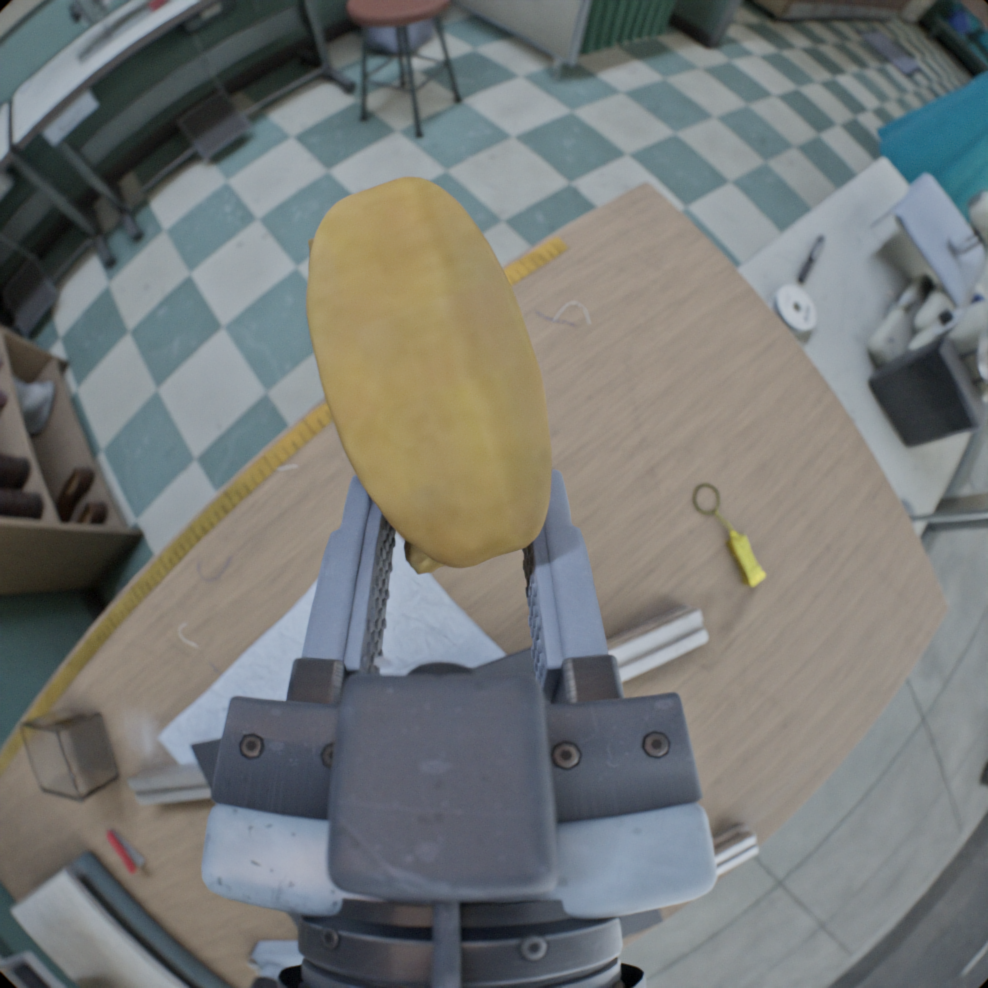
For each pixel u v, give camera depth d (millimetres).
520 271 430
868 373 597
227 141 1316
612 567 406
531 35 1351
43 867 317
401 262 79
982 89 499
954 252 502
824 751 396
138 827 348
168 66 1071
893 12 1810
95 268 1327
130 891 332
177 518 1258
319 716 68
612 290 434
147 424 1281
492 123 1455
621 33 1328
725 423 426
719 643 404
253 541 393
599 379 423
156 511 1255
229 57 1098
